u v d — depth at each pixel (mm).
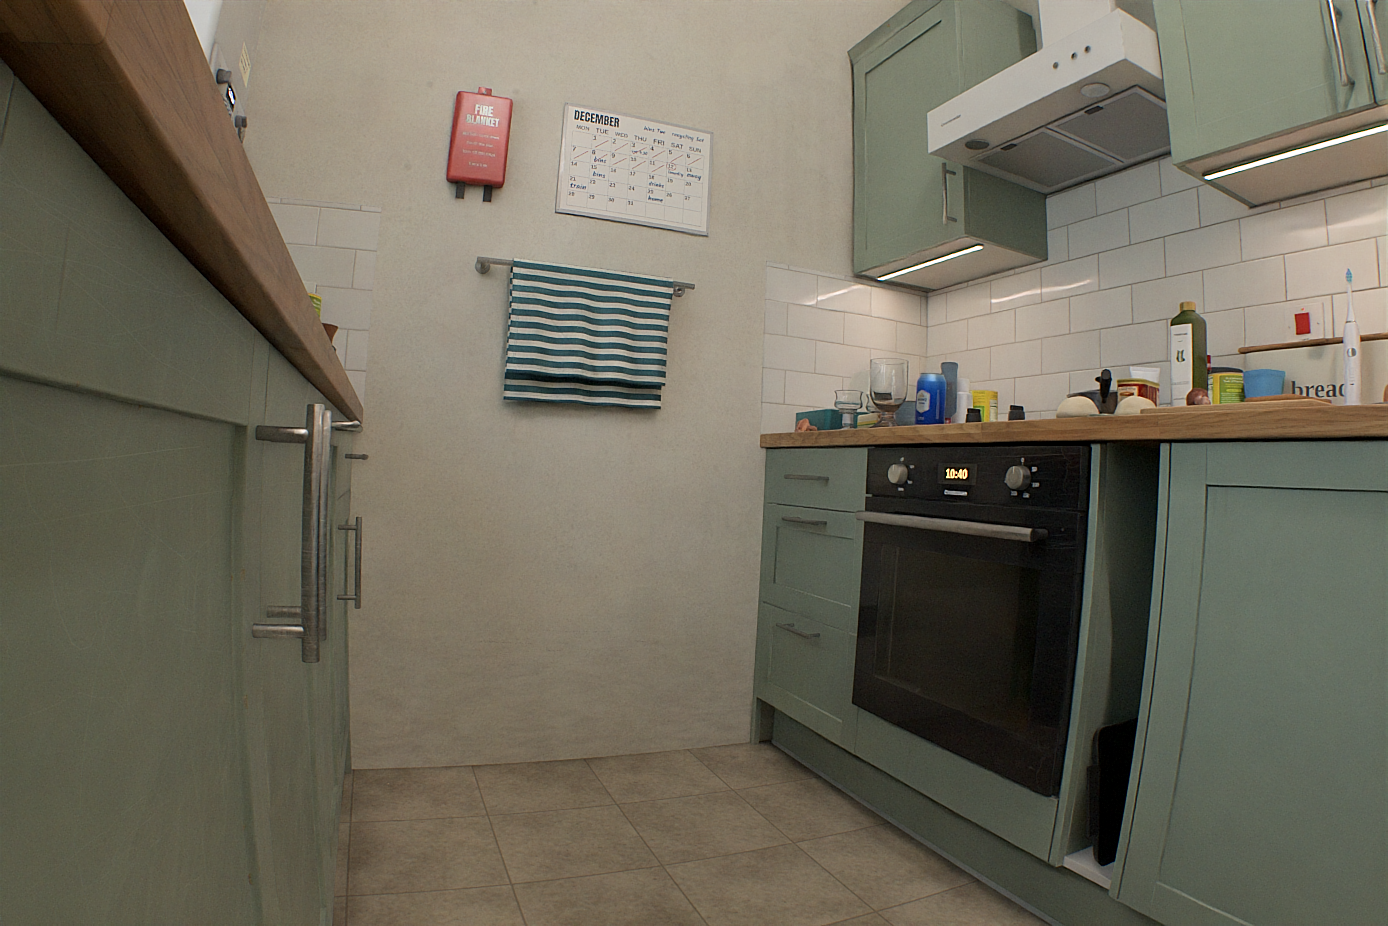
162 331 237
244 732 414
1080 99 1368
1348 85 898
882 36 2086
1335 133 980
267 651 500
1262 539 854
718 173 2100
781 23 2176
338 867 1273
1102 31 1230
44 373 146
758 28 2145
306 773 786
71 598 181
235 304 367
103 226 172
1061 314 1863
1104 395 1450
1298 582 802
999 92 1502
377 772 1744
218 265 286
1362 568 724
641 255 2017
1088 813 1076
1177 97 1205
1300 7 958
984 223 1814
